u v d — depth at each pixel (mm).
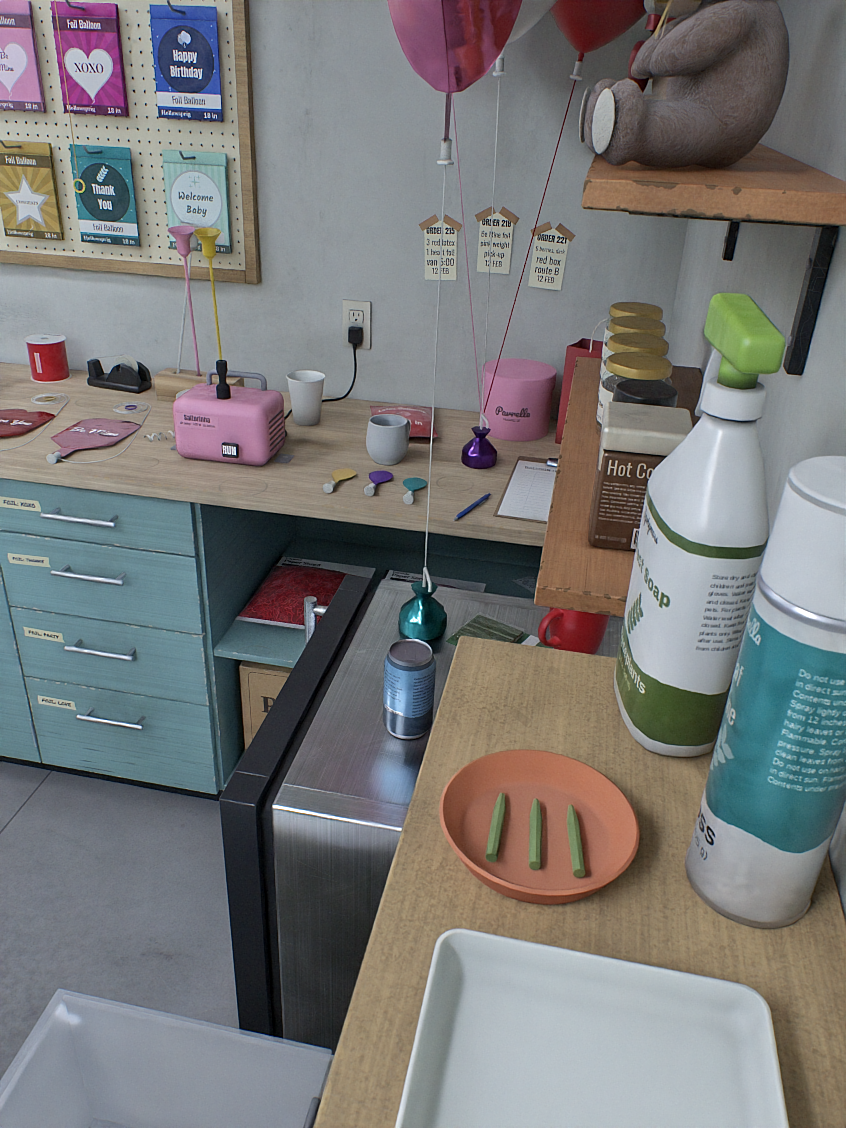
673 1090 378
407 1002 414
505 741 579
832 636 375
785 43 652
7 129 2092
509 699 619
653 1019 407
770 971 436
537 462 1900
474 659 659
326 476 1798
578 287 2022
